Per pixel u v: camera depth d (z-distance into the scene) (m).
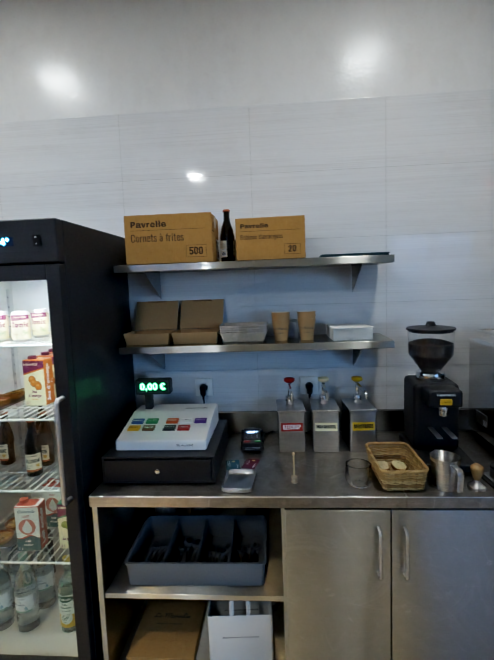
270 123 1.872
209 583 1.515
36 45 1.913
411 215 1.869
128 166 1.936
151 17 1.865
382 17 1.798
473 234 1.859
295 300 1.944
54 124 1.940
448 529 1.359
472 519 1.350
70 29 1.895
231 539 1.786
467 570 1.368
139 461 1.489
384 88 1.826
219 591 1.490
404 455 1.598
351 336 1.720
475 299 1.887
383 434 1.907
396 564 1.383
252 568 1.497
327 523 1.386
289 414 1.725
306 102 1.852
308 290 1.935
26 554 1.682
